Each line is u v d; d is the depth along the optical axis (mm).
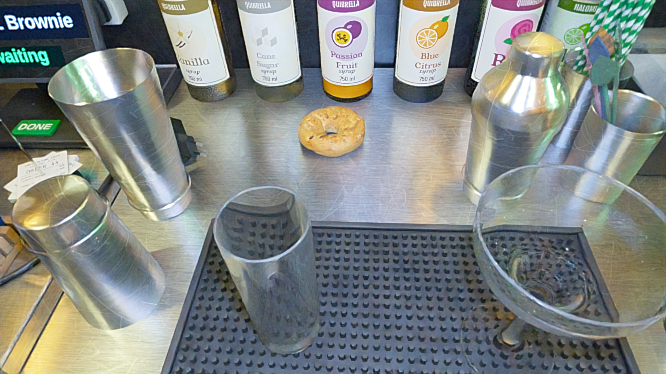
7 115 613
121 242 358
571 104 491
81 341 387
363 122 554
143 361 372
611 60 458
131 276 373
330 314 390
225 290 411
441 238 440
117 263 355
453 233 447
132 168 409
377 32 648
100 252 338
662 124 419
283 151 555
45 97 629
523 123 367
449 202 482
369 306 394
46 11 512
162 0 528
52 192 325
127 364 370
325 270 423
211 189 513
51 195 322
